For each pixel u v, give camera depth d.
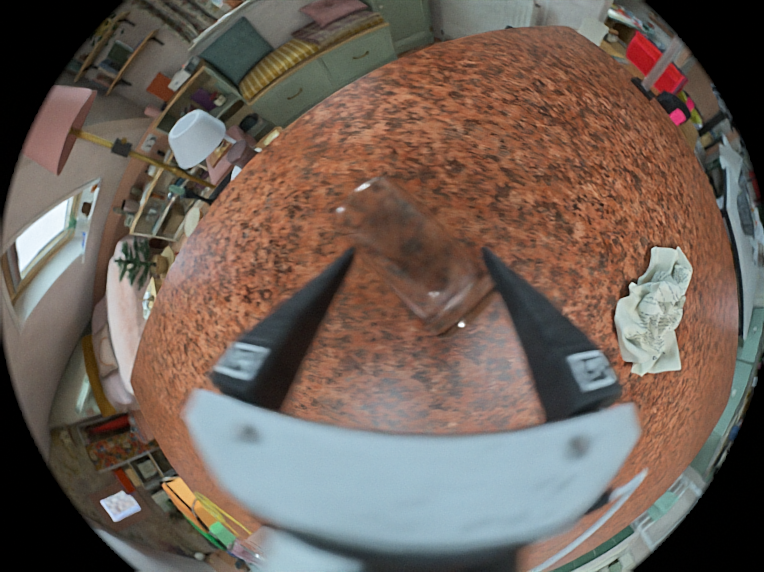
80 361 0.766
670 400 0.100
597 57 0.126
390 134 0.214
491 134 0.189
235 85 0.867
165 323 0.310
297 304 0.094
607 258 0.157
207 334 0.269
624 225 0.150
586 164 0.162
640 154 0.132
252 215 0.252
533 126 0.177
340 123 0.229
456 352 0.193
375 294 0.212
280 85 0.914
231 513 0.291
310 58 0.827
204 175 1.298
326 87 1.104
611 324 0.153
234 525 0.299
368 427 0.209
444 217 0.200
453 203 0.198
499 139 0.187
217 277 0.265
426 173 0.204
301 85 0.993
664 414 0.100
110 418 0.926
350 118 0.227
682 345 0.105
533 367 0.070
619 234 0.152
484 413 0.183
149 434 1.125
